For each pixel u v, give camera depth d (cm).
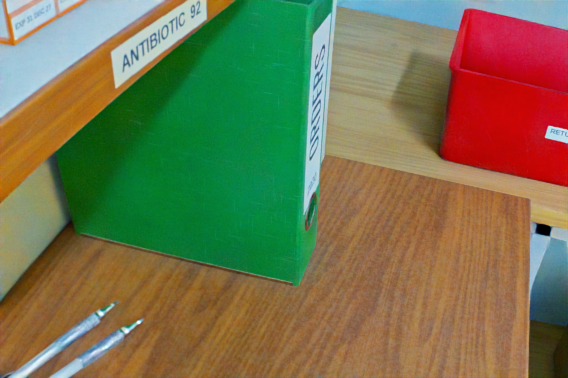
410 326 49.9
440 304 52.5
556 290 149.6
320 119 46.1
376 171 66.5
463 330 50.6
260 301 49.0
